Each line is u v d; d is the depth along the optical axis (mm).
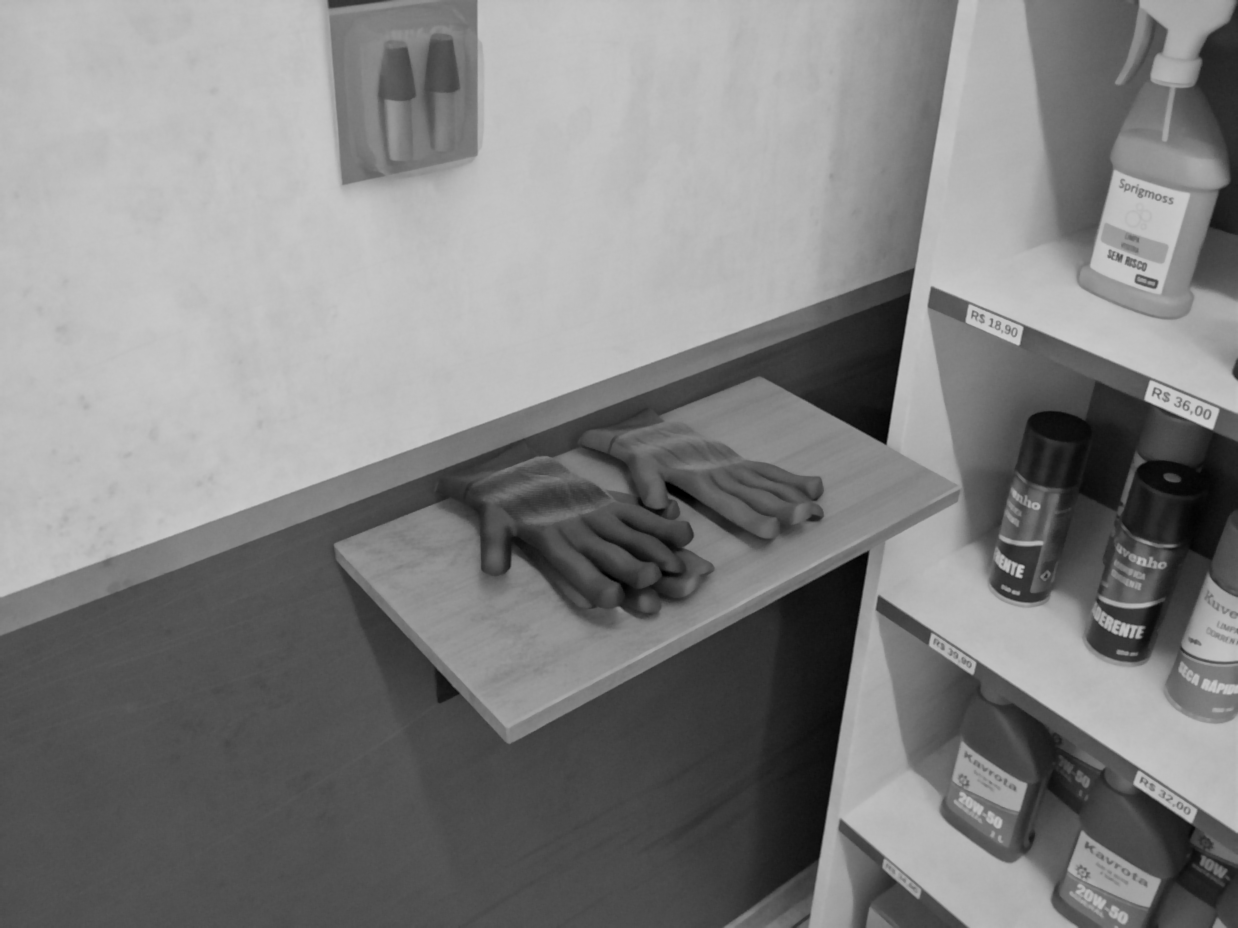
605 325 1017
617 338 1034
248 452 848
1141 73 1070
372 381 889
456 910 1273
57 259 704
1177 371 881
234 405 824
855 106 1094
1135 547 1050
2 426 728
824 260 1168
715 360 1131
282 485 880
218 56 710
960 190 973
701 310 1087
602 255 979
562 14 849
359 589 975
